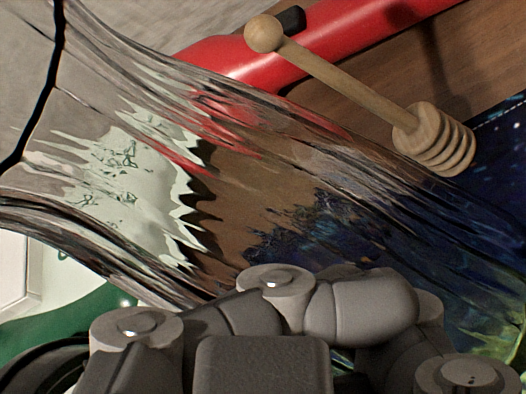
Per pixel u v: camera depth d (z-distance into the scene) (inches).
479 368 7.84
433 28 19.47
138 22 23.07
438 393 7.63
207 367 5.06
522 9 18.38
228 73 20.39
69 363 18.25
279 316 8.18
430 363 7.97
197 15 23.07
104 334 7.59
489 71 18.41
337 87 16.44
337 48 19.67
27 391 18.05
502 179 17.54
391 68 19.79
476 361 7.92
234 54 20.43
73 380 18.30
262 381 4.95
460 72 18.79
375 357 8.48
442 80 18.98
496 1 18.77
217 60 20.48
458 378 7.72
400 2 18.88
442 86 18.94
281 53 15.74
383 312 8.32
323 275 9.35
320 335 8.29
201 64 20.53
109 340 7.52
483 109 18.25
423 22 19.66
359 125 19.85
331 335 8.30
